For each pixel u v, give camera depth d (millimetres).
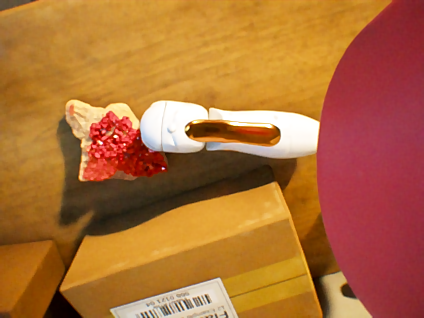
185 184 288
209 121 209
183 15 226
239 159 282
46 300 279
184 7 223
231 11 227
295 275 244
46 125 253
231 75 248
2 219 288
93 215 295
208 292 244
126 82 243
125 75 241
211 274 237
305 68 250
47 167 269
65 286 232
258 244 227
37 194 280
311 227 324
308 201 309
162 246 234
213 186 282
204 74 246
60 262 308
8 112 245
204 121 207
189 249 224
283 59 246
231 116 223
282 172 291
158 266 229
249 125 221
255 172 279
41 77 236
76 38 226
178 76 245
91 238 275
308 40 241
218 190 274
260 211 231
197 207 262
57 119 251
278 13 230
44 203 284
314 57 247
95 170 250
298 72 251
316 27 237
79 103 240
